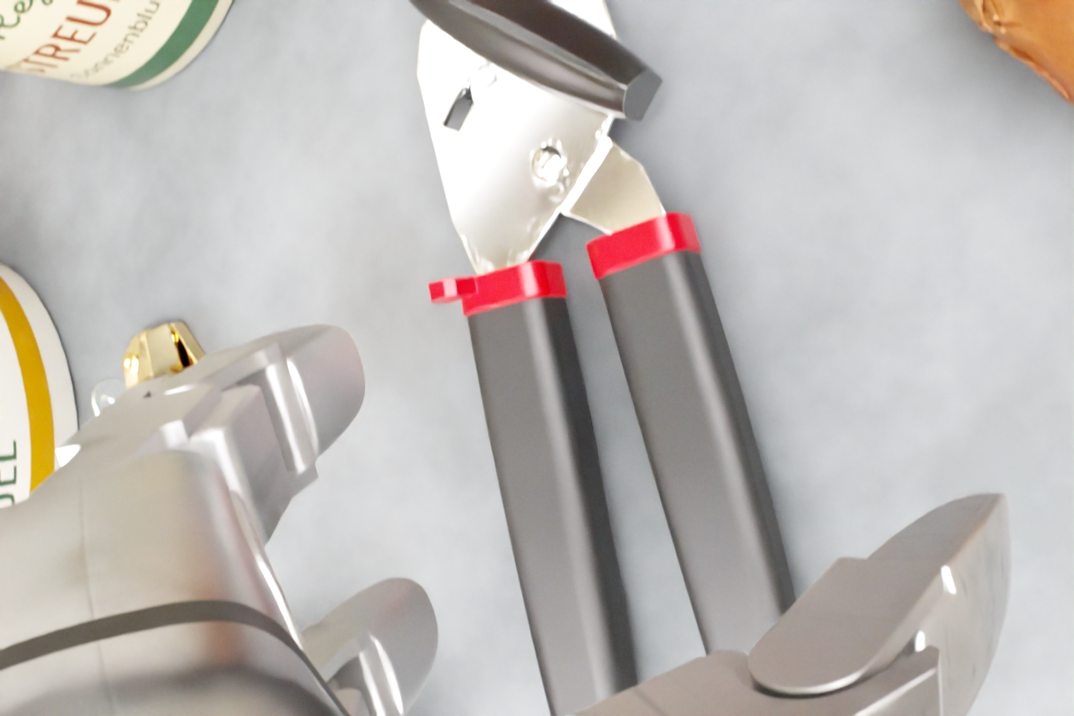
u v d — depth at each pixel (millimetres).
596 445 292
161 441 147
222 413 157
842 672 103
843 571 123
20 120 403
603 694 273
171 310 362
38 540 106
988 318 244
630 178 273
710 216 275
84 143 383
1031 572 240
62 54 312
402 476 321
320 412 195
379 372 323
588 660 274
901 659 108
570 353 284
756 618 253
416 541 320
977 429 246
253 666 89
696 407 257
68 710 82
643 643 288
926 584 115
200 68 353
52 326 390
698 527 258
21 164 402
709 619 258
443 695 318
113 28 313
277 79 338
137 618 85
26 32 290
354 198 325
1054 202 235
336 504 333
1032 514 240
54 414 375
